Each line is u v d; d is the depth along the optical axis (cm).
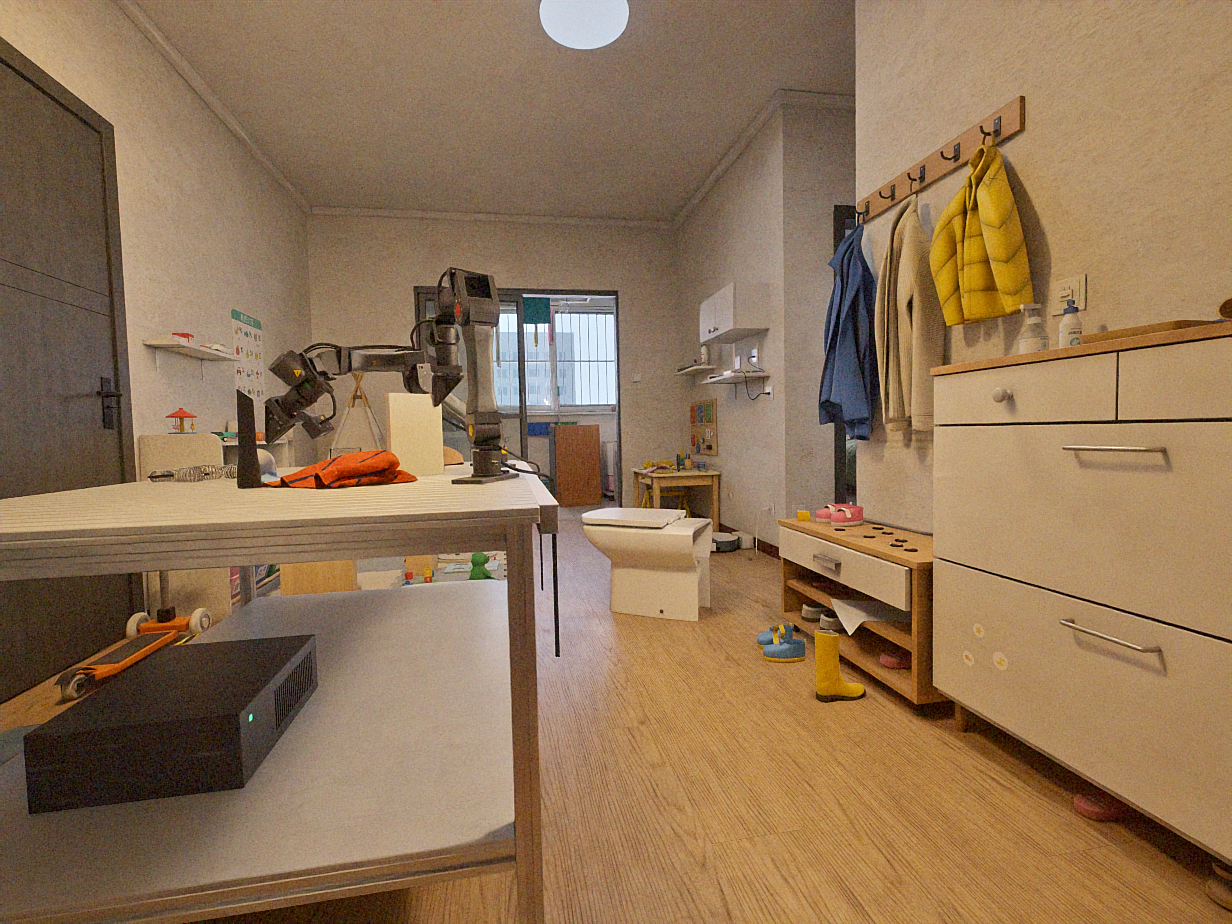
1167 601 95.9
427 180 423.4
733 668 189.9
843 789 125.2
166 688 102.8
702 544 259.7
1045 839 108.8
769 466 355.9
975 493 134.6
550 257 505.0
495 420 125.0
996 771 130.4
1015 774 129.1
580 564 345.2
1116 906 93.4
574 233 507.8
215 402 311.7
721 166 402.6
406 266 483.9
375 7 251.9
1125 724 103.2
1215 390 88.6
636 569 246.5
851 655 181.1
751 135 359.0
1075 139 139.7
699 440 478.4
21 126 190.0
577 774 133.1
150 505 91.8
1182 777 94.6
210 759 92.0
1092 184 136.1
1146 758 99.9
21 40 191.1
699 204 464.5
